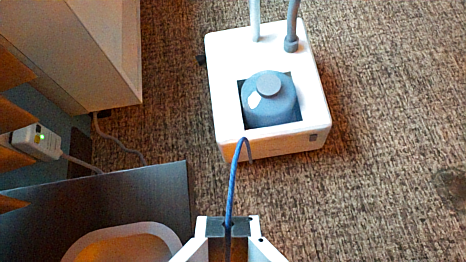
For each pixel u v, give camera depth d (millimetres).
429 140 950
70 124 947
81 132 978
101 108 937
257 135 788
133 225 302
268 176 945
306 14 1179
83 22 650
